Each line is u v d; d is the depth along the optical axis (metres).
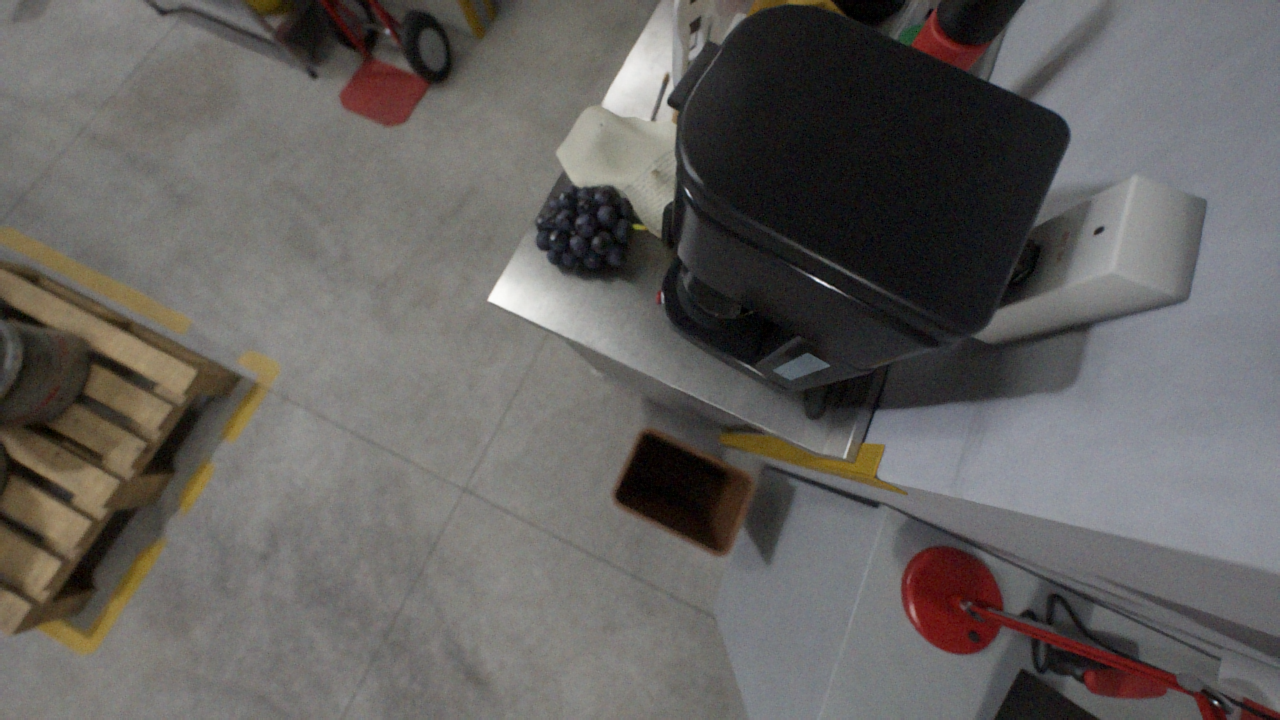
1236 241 0.190
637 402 1.403
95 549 1.307
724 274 0.281
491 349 1.443
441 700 1.216
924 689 0.577
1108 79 0.320
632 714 1.207
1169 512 0.171
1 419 1.165
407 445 1.374
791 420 0.500
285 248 1.527
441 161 1.605
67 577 1.195
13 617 1.140
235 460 1.364
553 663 1.236
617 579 1.285
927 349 0.226
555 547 1.305
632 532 1.314
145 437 1.263
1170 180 0.234
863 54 0.231
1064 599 0.601
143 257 1.521
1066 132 0.220
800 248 0.208
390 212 1.558
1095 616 0.597
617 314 0.529
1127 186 0.214
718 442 1.348
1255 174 0.195
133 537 1.314
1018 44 0.501
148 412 1.260
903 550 0.616
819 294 0.235
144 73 1.697
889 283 0.202
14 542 1.181
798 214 0.210
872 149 0.218
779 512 1.074
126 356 1.297
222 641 1.250
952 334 0.201
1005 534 0.359
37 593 1.171
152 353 1.299
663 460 1.354
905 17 0.570
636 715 1.207
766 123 0.221
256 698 1.218
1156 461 0.183
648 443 1.362
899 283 0.202
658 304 0.532
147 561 1.299
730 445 1.130
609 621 1.260
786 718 0.662
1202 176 0.218
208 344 1.449
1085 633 0.583
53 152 1.617
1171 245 0.203
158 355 1.298
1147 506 0.179
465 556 1.300
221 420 1.393
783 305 0.274
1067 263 0.229
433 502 1.335
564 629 1.255
